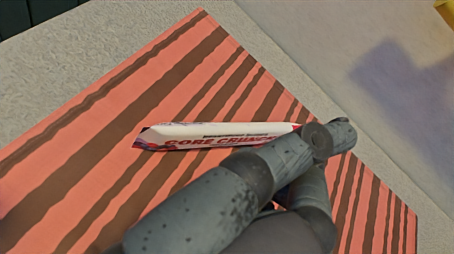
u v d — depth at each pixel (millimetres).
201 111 243
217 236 66
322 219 83
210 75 265
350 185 317
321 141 103
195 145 203
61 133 176
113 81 209
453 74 280
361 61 317
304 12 308
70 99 188
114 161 187
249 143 237
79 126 184
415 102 321
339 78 346
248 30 327
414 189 394
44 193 160
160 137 174
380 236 310
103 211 172
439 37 263
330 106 359
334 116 355
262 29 349
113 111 200
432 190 403
